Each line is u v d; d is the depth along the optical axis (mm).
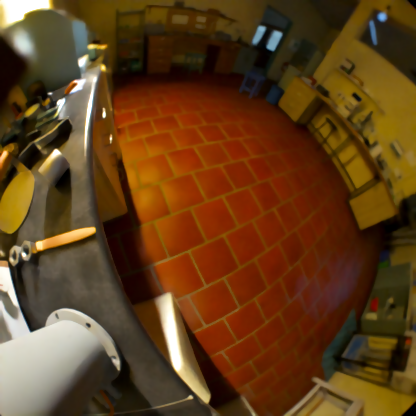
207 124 1502
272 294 945
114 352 103
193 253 970
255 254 1049
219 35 1717
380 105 743
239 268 989
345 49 674
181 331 343
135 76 1830
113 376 82
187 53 1734
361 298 1052
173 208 1062
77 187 188
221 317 824
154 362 116
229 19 1304
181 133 1366
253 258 1035
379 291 918
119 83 1668
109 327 126
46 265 129
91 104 274
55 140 209
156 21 1126
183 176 1179
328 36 1348
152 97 1570
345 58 740
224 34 1700
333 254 1213
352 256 1282
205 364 640
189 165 1231
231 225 1101
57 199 171
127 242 904
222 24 1401
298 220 1260
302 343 767
